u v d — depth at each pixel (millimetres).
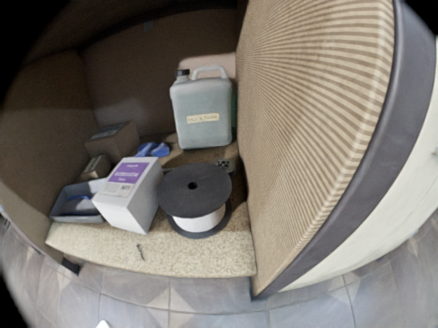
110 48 329
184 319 337
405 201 84
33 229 171
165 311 347
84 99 400
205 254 283
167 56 440
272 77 128
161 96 560
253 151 263
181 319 336
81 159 456
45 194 250
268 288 225
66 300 242
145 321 309
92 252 248
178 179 315
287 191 123
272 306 375
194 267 263
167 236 305
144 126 645
